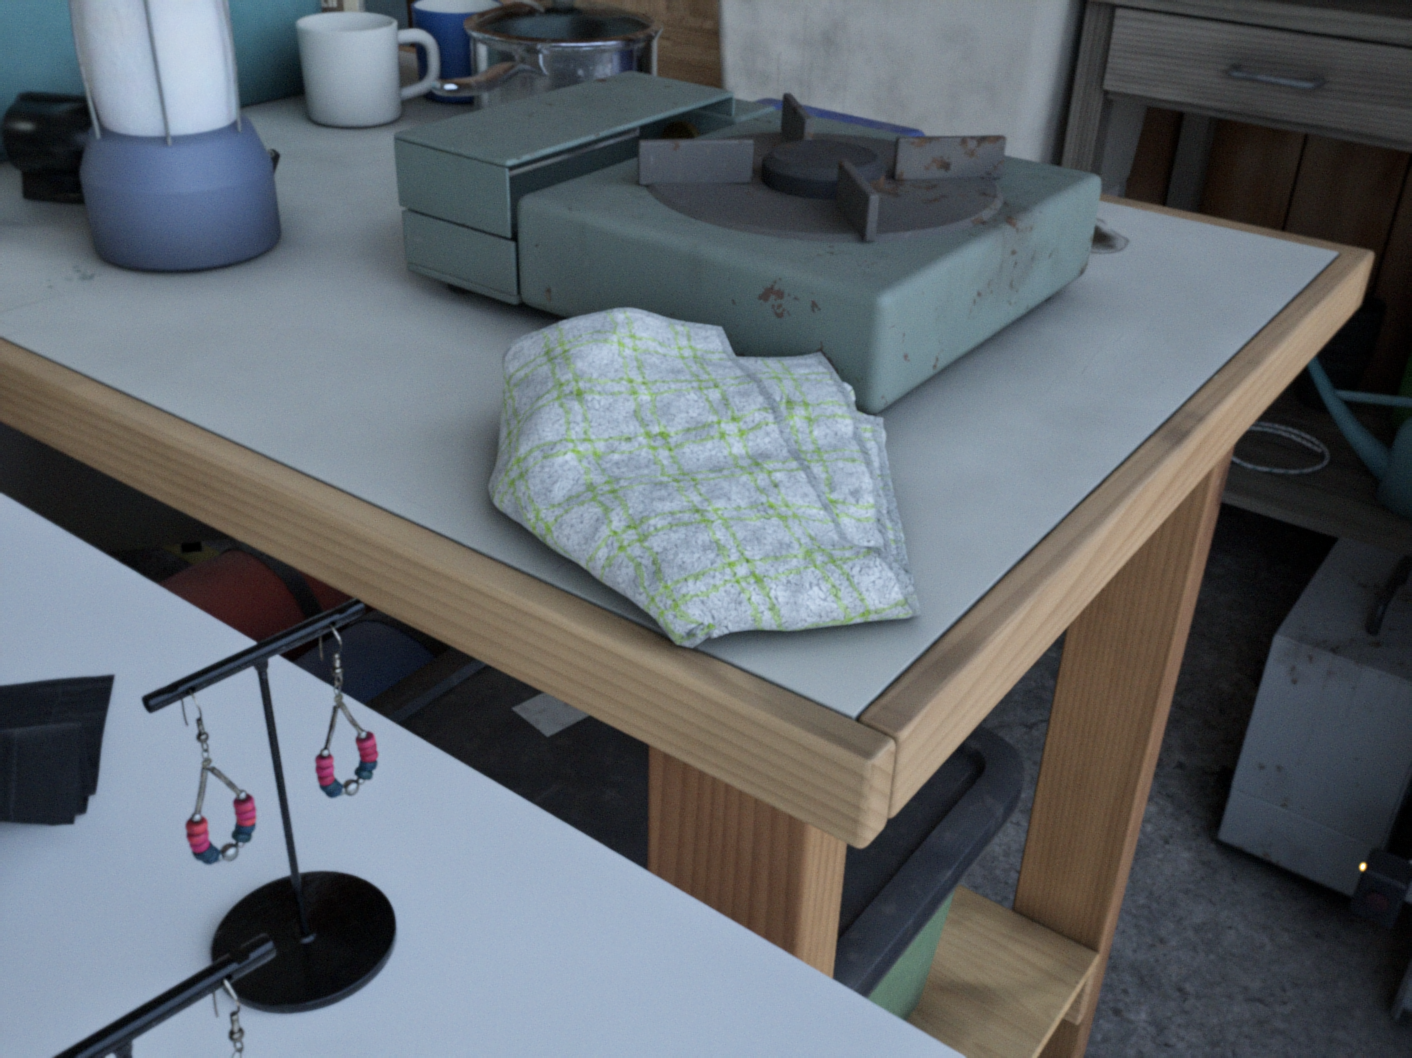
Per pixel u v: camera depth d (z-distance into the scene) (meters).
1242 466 2.050
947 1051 0.427
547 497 0.586
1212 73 1.744
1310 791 1.574
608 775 1.082
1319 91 1.680
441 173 0.806
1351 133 1.704
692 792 0.633
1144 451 0.703
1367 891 1.415
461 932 0.462
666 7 2.879
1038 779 1.239
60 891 0.472
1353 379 2.183
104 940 0.454
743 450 0.616
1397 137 1.651
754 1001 0.441
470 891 0.478
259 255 0.905
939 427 0.721
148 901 0.469
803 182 0.783
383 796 0.517
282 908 0.463
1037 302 0.828
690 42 2.866
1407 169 2.185
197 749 0.537
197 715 0.555
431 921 0.466
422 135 0.812
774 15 2.046
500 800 0.517
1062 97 1.916
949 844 1.016
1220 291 0.904
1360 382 2.350
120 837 0.495
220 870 0.483
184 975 0.443
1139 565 1.094
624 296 0.761
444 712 1.143
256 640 1.401
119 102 0.834
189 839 0.397
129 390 0.729
